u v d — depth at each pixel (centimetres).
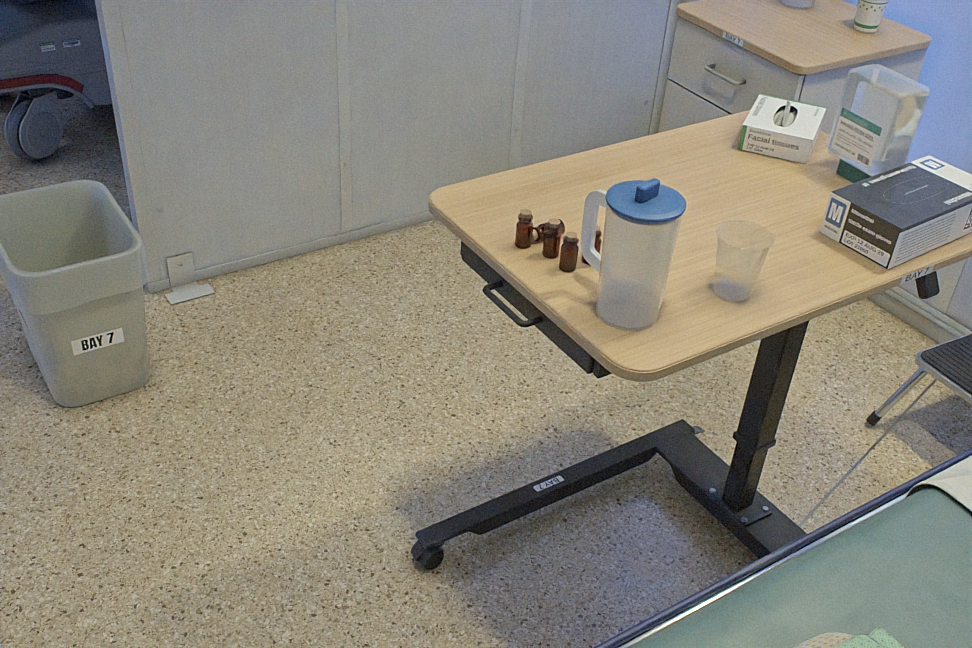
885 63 249.2
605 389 256.0
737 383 261.2
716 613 109.1
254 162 274.4
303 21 260.9
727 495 213.5
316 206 292.6
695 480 220.5
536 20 300.7
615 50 324.0
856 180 168.9
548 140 328.3
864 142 164.3
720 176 169.0
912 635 108.3
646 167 170.1
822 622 108.9
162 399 243.0
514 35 299.2
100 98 332.7
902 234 145.3
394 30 276.6
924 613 110.8
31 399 240.4
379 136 291.8
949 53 255.6
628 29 322.3
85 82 327.5
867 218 148.3
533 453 235.6
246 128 267.9
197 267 281.7
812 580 113.4
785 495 229.6
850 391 261.4
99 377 237.1
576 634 195.7
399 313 277.0
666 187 127.9
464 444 236.6
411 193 309.0
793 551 134.9
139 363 241.5
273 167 278.3
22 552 203.9
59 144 343.3
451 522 206.4
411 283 289.1
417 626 195.0
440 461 231.6
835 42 246.5
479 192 159.8
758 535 208.7
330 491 222.0
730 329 133.9
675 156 174.1
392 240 307.2
